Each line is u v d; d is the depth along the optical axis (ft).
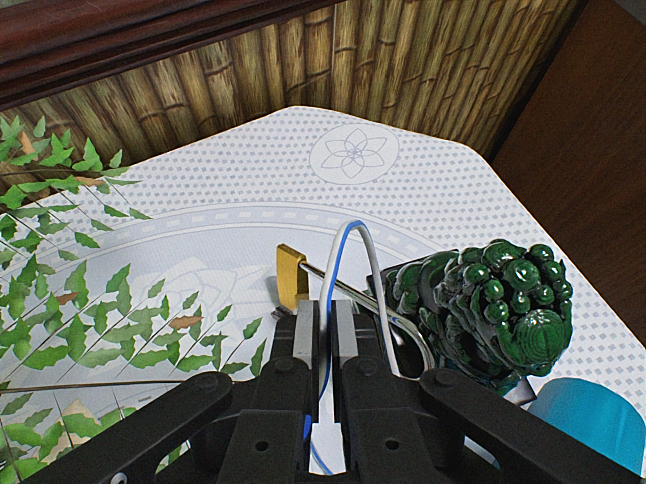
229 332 1.095
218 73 1.304
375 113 1.853
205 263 1.180
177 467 0.342
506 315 0.560
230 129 1.382
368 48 1.517
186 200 1.269
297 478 0.261
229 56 1.273
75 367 1.049
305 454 0.352
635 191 1.942
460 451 0.337
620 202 2.032
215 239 1.213
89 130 1.252
